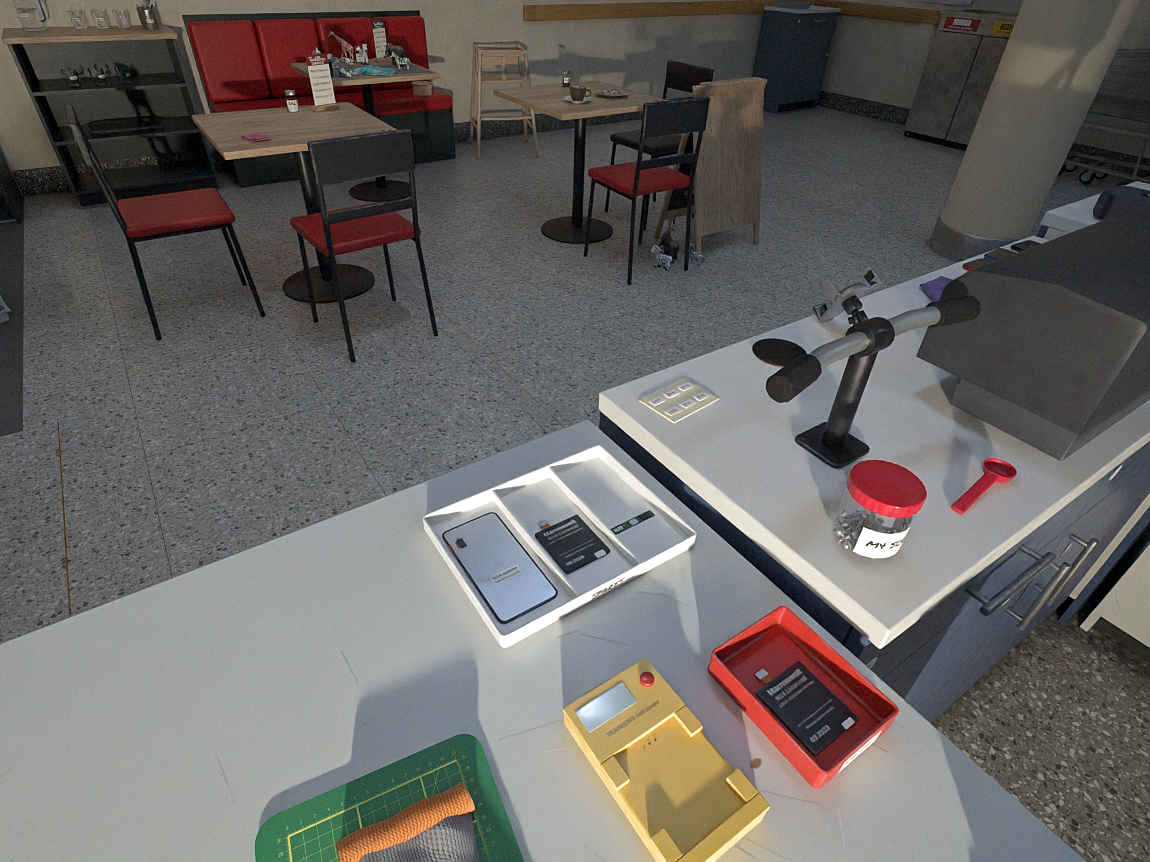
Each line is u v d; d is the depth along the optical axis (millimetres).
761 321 3012
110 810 494
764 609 659
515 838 483
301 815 492
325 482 2048
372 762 527
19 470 2054
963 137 5661
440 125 4883
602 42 5762
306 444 2197
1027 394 791
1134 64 4484
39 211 3885
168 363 2580
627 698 551
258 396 2415
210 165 4225
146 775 515
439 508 763
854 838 492
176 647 606
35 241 3521
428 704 568
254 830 485
